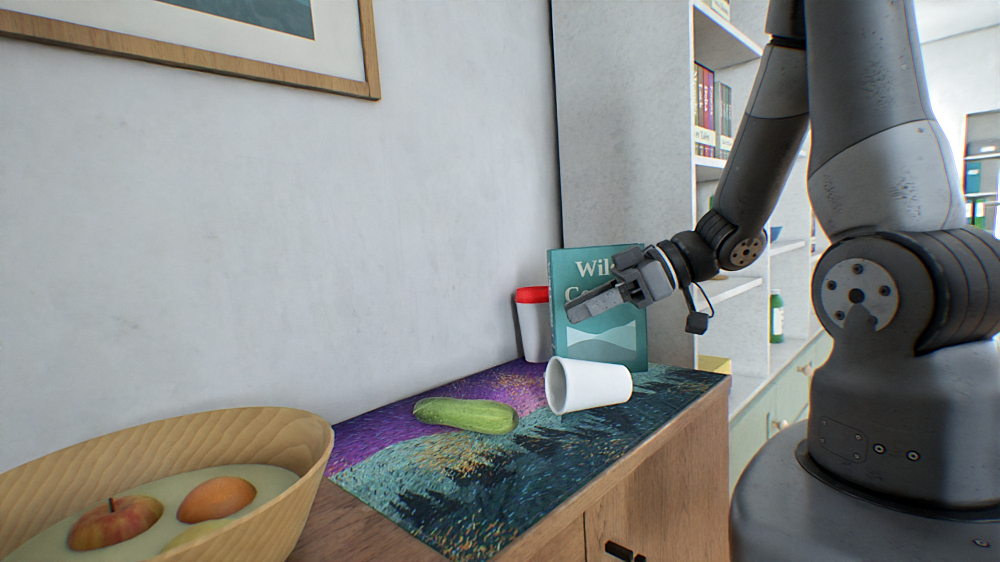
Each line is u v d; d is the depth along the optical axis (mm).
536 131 1063
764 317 1316
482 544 414
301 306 691
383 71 775
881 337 388
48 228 494
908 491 382
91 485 438
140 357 555
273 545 340
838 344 425
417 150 830
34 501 401
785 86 482
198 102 587
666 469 650
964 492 368
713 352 1428
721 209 584
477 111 930
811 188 445
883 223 391
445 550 410
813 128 445
